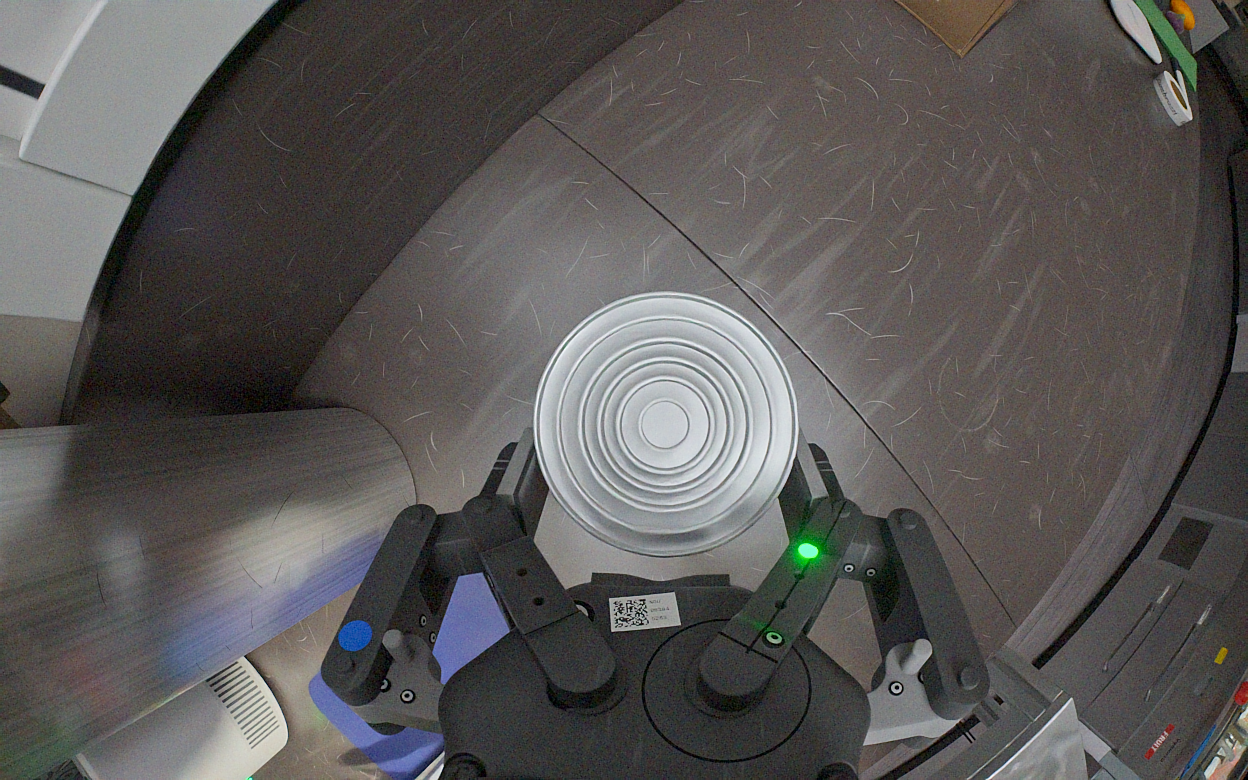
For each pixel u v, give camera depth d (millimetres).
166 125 88
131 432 110
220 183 133
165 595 91
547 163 273
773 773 56
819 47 255
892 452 253
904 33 246
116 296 114
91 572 64
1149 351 221
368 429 264
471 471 278
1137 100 207
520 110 259
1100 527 1013
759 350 138
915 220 250
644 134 267
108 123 65
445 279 280
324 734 296
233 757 211
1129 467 994
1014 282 241
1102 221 227
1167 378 958
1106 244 227
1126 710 483
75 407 115
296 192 174
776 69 258
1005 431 243
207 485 128
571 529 272
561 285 272
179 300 151
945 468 248
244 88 110
